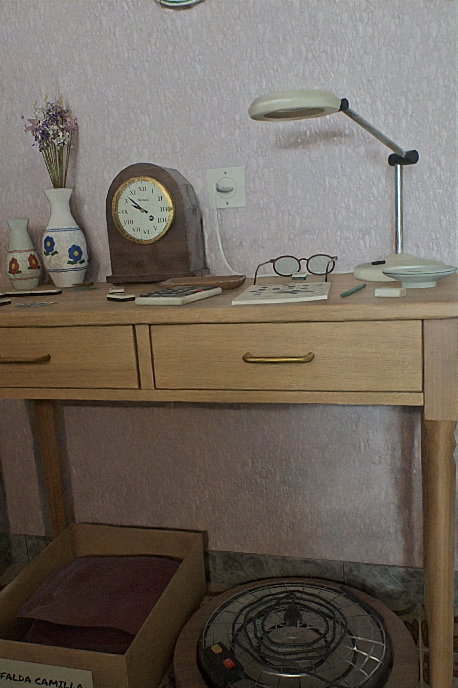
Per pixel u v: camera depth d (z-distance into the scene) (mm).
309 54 1197
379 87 1177
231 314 874
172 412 1433
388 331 844
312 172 1241
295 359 853
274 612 1226
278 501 1410
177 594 1265
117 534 1473
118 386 970
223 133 1271
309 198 1253
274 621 1285
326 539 1398
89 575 1355
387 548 1364
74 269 1309
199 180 1304
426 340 834
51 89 1348
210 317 883
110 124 1330
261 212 1284
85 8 1292
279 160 1253
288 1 1188
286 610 1203
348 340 861
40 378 1004
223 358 914
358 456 1338
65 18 1308
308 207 1257
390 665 1184
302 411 1350
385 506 1346
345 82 1191
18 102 1374
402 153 1047
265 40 1213
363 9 1157
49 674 1081
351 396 879
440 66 1143
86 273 1417
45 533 1600
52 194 1288
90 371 977
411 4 1135
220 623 1214
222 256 1241
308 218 1262
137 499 1506
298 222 1269
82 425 1504
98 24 1292
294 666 1065
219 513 1456
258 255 1304
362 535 1373
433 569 905
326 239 1261
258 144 1257
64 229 1294
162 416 1442
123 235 1225
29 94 1364
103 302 1024
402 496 1331
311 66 1201
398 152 1043
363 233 1240
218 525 1463
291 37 1200
